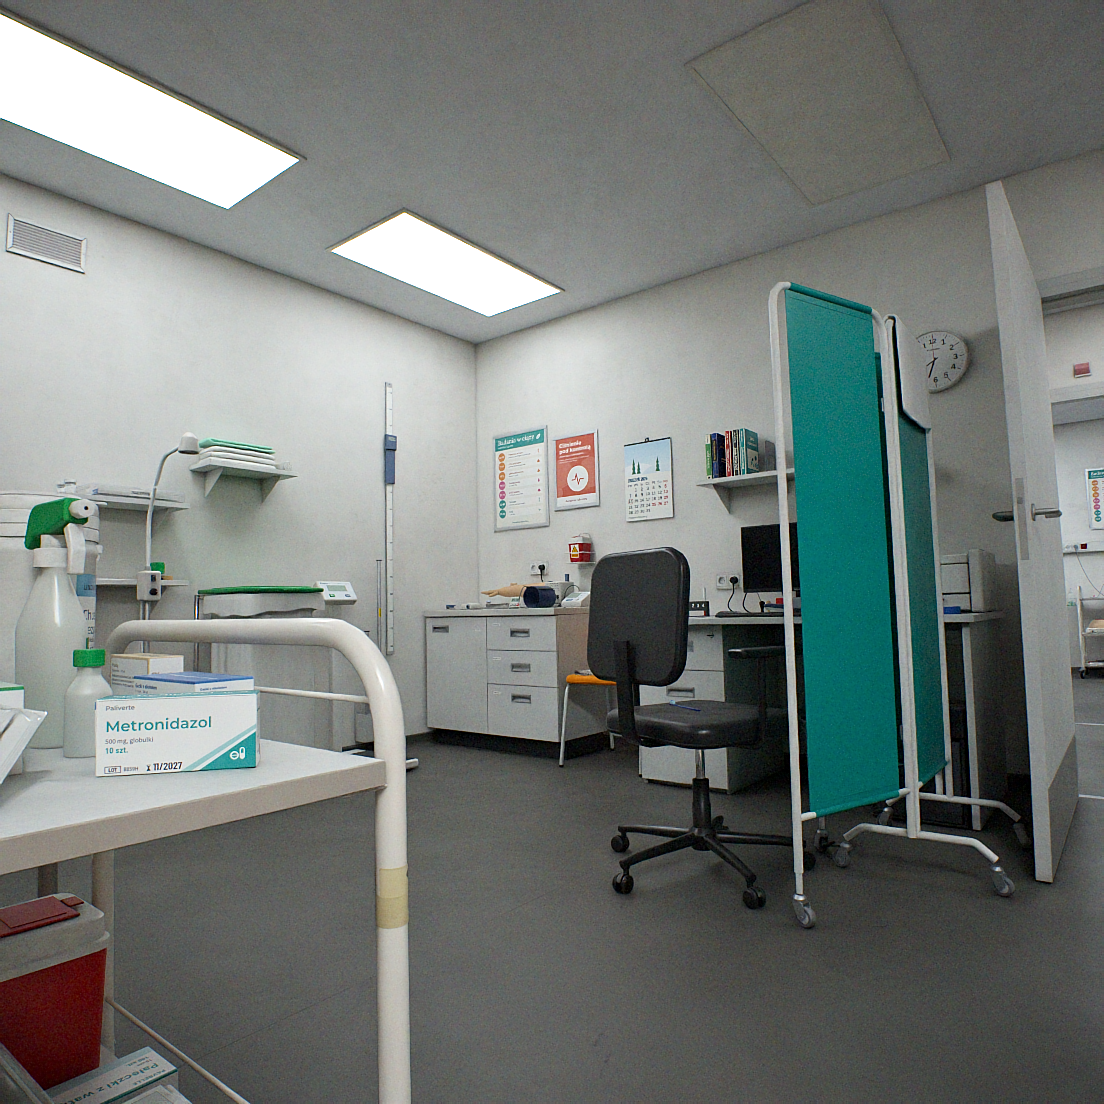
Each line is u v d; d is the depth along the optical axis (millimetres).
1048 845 2045
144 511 3362
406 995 581
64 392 3132
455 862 2382
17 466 2979
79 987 782
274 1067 1296
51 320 3108
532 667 4069
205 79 2505
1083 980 1511
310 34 2323
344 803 3151
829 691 1962
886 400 2195
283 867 2356
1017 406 2149
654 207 3420
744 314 3930
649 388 4271
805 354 2022
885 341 2206
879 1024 1388
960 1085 1195
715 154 3016
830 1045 1327
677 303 4184
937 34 2362
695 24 2320
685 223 3570
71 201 3194
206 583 3566
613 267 4026
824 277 3674
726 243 3776
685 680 3301
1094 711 5088
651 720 2171
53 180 3055
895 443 2204
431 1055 1330
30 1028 745
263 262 3862
